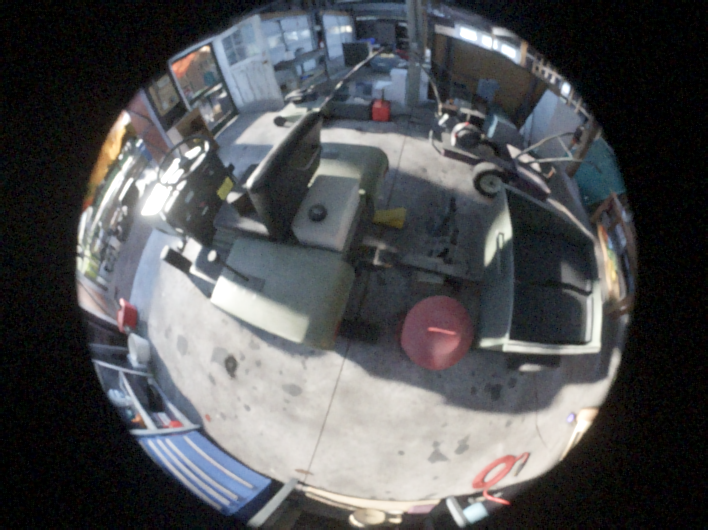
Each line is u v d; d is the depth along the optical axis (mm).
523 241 892
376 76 2697
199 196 892
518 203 818
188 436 631
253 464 798
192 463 371
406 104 2097
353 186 786
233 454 818
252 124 2237
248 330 1201
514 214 900
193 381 1054
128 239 1822
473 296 1180
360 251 1100
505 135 1302
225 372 1094
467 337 758
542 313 710
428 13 1980
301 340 686
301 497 671
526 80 830
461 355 737
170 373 1062
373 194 956
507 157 1520
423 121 1904
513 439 716
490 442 766
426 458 807
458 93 1257
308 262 791
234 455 815
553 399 753
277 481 740
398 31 3540
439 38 909
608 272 863
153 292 1368
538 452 515
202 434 859
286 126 2047
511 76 951
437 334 765
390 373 1062
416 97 1910
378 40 4369
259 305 741
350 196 770
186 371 1082
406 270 1277
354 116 1897
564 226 735
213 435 874
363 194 910
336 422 966
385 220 1367
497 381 955
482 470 643
